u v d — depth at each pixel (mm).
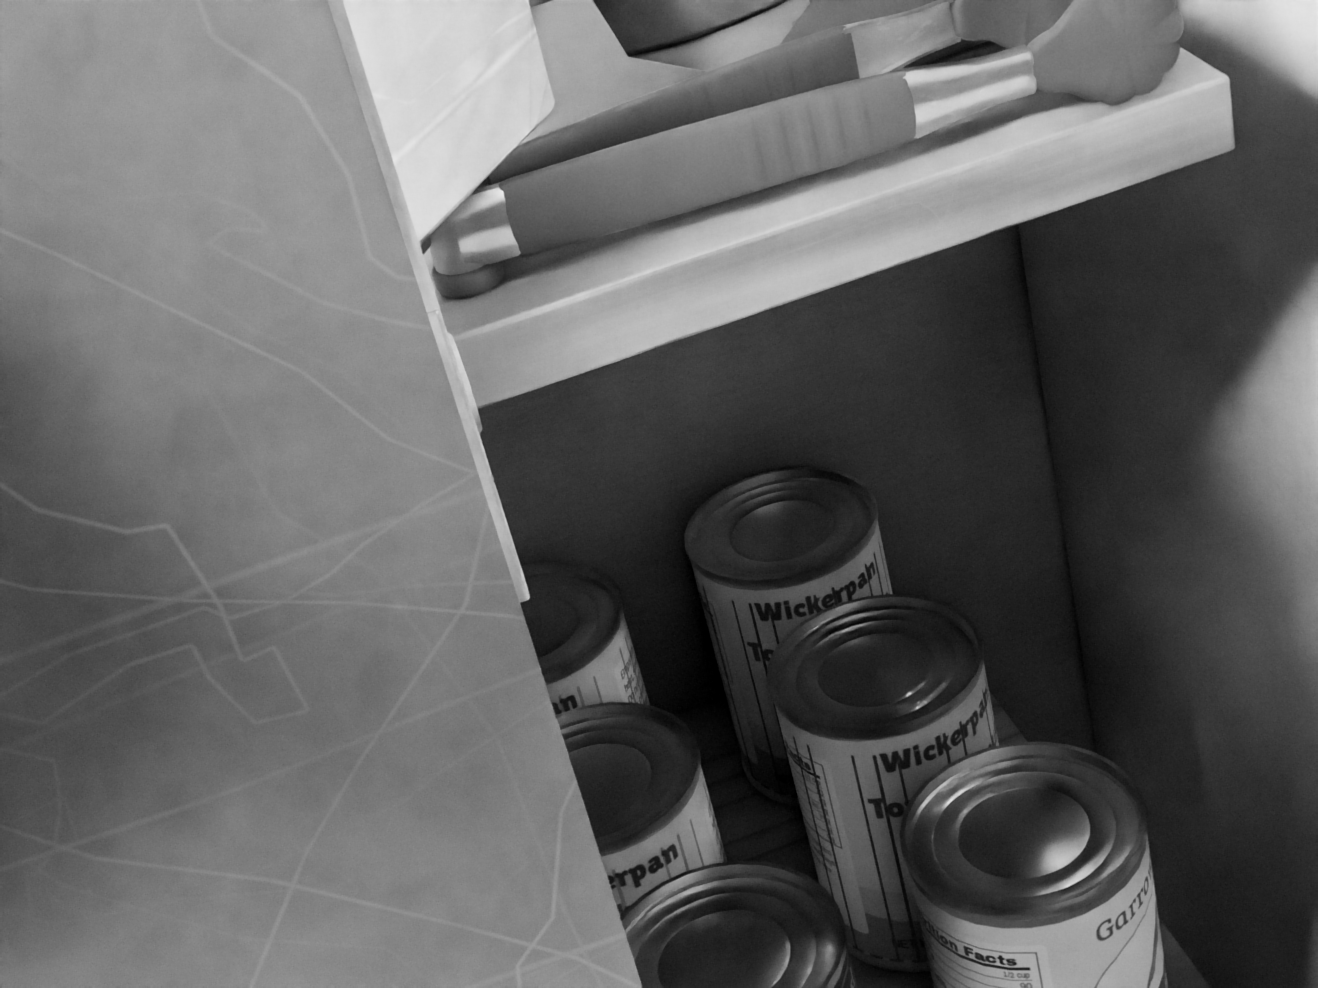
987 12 513
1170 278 728
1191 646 832
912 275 866
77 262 97
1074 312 831
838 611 774
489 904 121
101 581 105
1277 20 594
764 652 819
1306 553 697
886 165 488
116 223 97
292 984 120
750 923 655
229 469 104
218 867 115
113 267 98
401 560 109
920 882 651
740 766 889
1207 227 685
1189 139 493
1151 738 919
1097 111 487
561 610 817
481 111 122
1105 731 980
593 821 712
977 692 730
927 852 664
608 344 476
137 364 100
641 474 874
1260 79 616
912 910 757
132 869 114
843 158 477
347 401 104
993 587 952
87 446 102
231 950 118
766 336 860
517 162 481
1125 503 849
